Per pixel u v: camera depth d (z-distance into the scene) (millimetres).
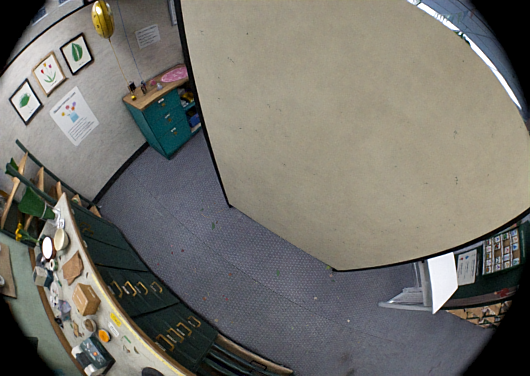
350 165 446
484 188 149
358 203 539
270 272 1415
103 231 1067
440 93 154
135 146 1910
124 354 336
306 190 681
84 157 1240
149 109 1332
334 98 329
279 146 576
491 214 141
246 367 739
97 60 827
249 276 1391
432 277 651
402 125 262
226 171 1029
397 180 365
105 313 434
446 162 223
